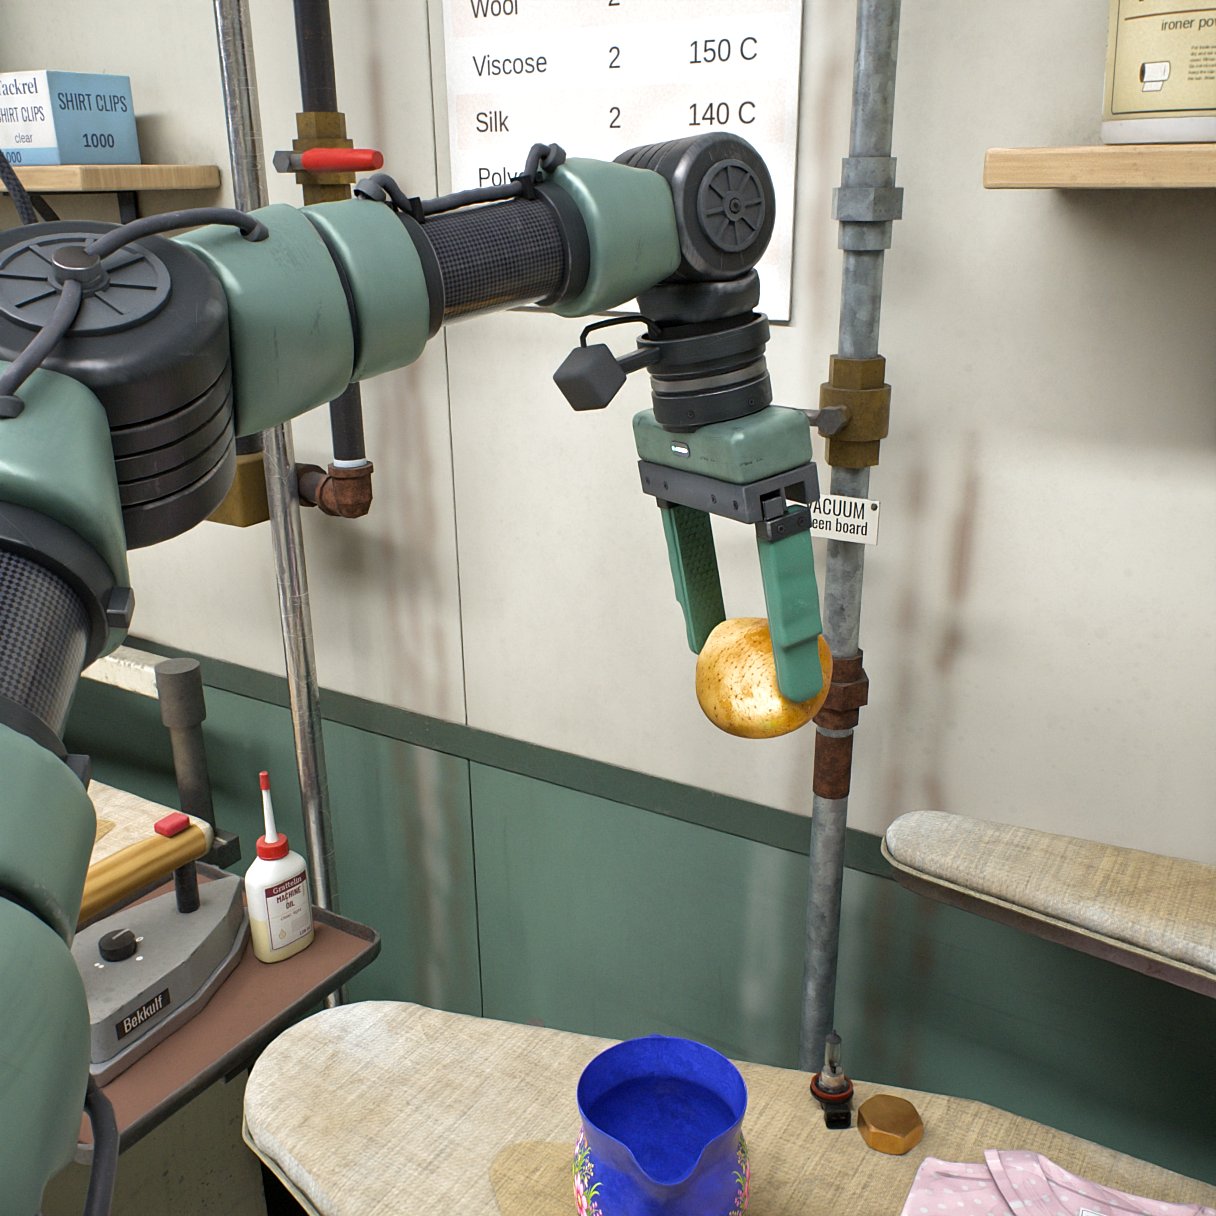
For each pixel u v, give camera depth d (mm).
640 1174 643
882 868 987
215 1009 976
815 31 818
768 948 1076
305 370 487
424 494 1124
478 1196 771
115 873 930
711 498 651
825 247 859
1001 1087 994
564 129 932
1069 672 861
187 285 440
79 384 398
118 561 388
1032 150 634
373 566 1186
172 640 1389
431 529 1133
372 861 1323
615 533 1026
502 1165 793
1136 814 867
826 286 867
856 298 795
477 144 976
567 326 989
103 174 1032
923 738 936
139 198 1200
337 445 1042
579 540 1048
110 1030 896
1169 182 605
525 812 1180
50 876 307
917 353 848
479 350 1042
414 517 1139
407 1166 795
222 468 473
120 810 1245
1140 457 793
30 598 357
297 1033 919
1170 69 605
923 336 843
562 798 1150
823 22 814
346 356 496
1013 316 808
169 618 1379
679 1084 732
